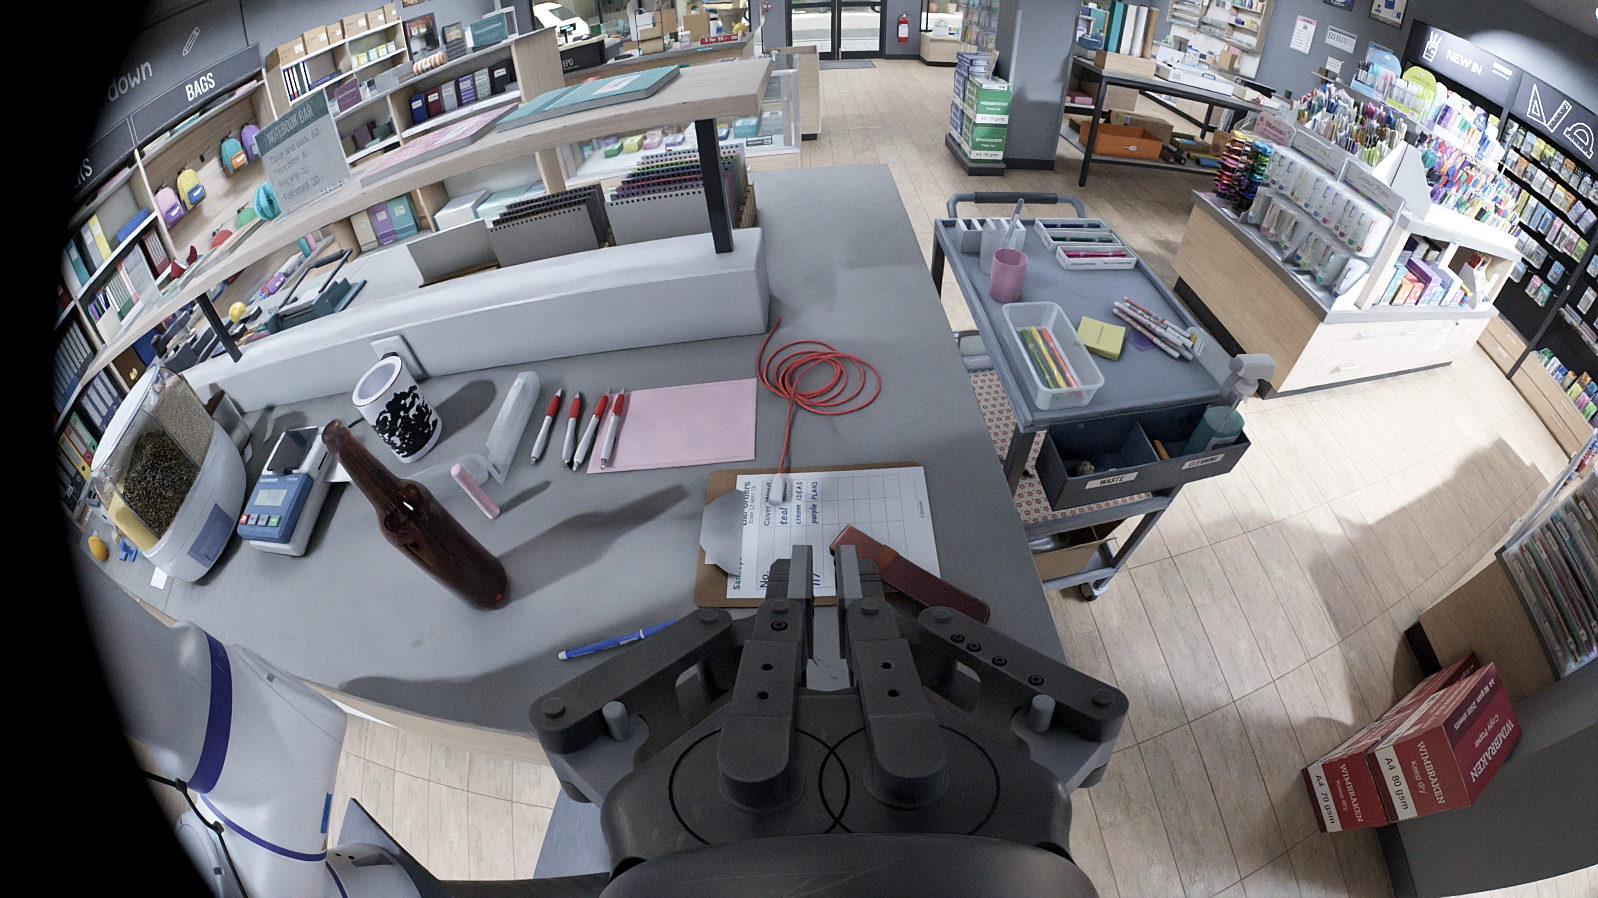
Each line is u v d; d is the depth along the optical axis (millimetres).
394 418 458
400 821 580
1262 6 4362
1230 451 710
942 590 459
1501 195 1510
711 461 568
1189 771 1001
